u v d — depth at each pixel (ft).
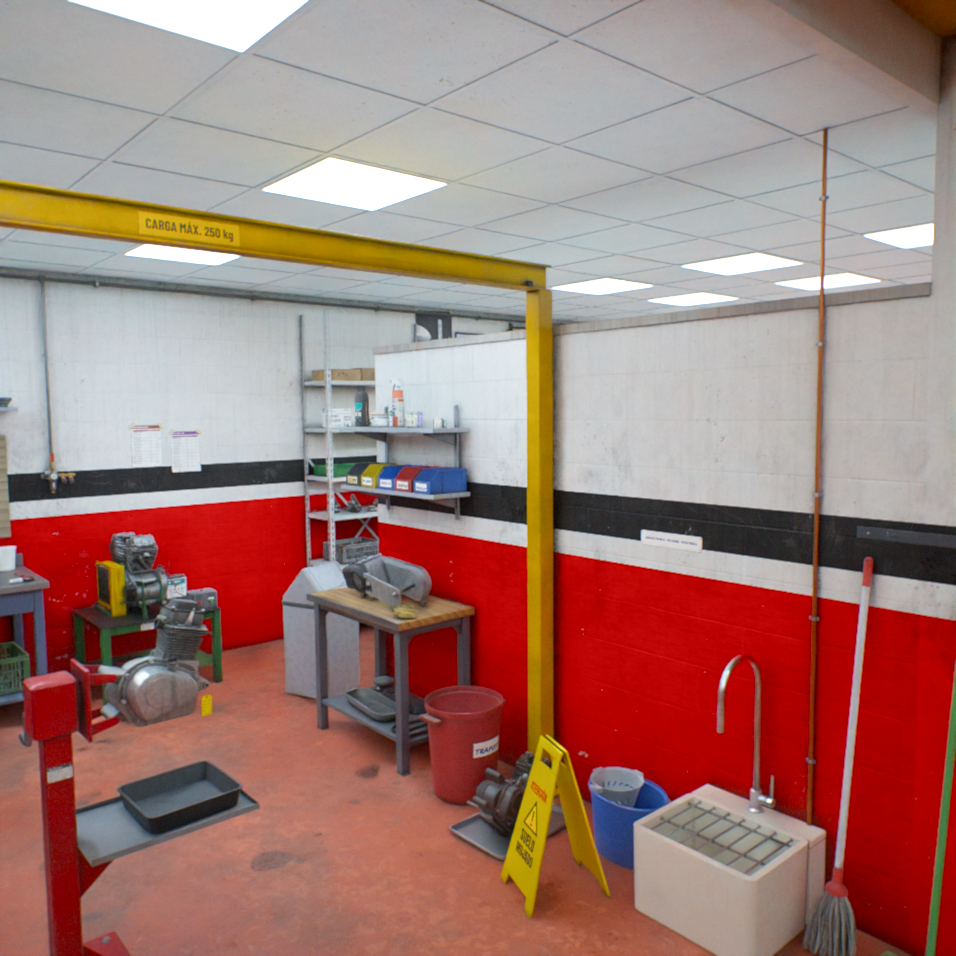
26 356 17.472
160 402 19.379
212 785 9.639
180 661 8.846
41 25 6.540
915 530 8.696
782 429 9.777
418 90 7.948
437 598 14.964
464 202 12.220
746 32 6.790
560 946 9.202
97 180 10.877
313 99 8.148
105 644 16.692
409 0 6.209
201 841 11.541
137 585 17.581
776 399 9.812
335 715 16.292
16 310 17.301
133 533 18.507
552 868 10.771
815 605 9.541
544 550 12.585
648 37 6.863
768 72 7.578
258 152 9.789
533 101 8.253
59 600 18.163
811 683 9.624
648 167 10.548
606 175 10.883
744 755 10.440
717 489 10.506
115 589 17.523
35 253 15.746
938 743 8.649
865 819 9.296
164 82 7.686
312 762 14.112
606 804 10.837
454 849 11.263
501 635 13.883
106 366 18.542
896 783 9.007
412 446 15.503
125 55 7.101
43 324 17.514
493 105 8.350
